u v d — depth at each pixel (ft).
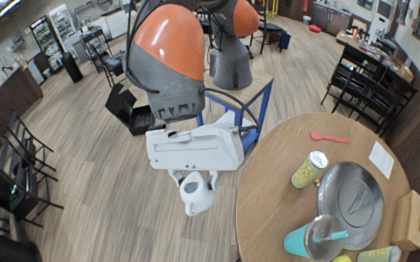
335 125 2.059
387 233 0.966
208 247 3.143
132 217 3.607
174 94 0.776
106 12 12.863
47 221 3.211
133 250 3.064
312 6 12.049
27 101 7.138
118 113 4.696
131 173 4.418
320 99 5.902
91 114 6.296
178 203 3.843
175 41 0.699
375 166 1.554
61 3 8.320
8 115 5.918
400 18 2.362
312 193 1.512
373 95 3.985
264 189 1.612
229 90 2.876
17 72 5.507
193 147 0.914
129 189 4.103
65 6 8.128
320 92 6.189
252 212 1.474
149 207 3.785
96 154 4.901
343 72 4.616
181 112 0.820
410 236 0.602
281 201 1.510
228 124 0.884
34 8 6.154
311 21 12.395
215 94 2.828
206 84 3.035
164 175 4.348
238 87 2.836
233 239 3.224
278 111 5.579
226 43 2.413
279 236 1.292
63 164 4.668
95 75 8.828
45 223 3.148
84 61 11.304
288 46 9.282
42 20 7.065
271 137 2.017
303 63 7.806
